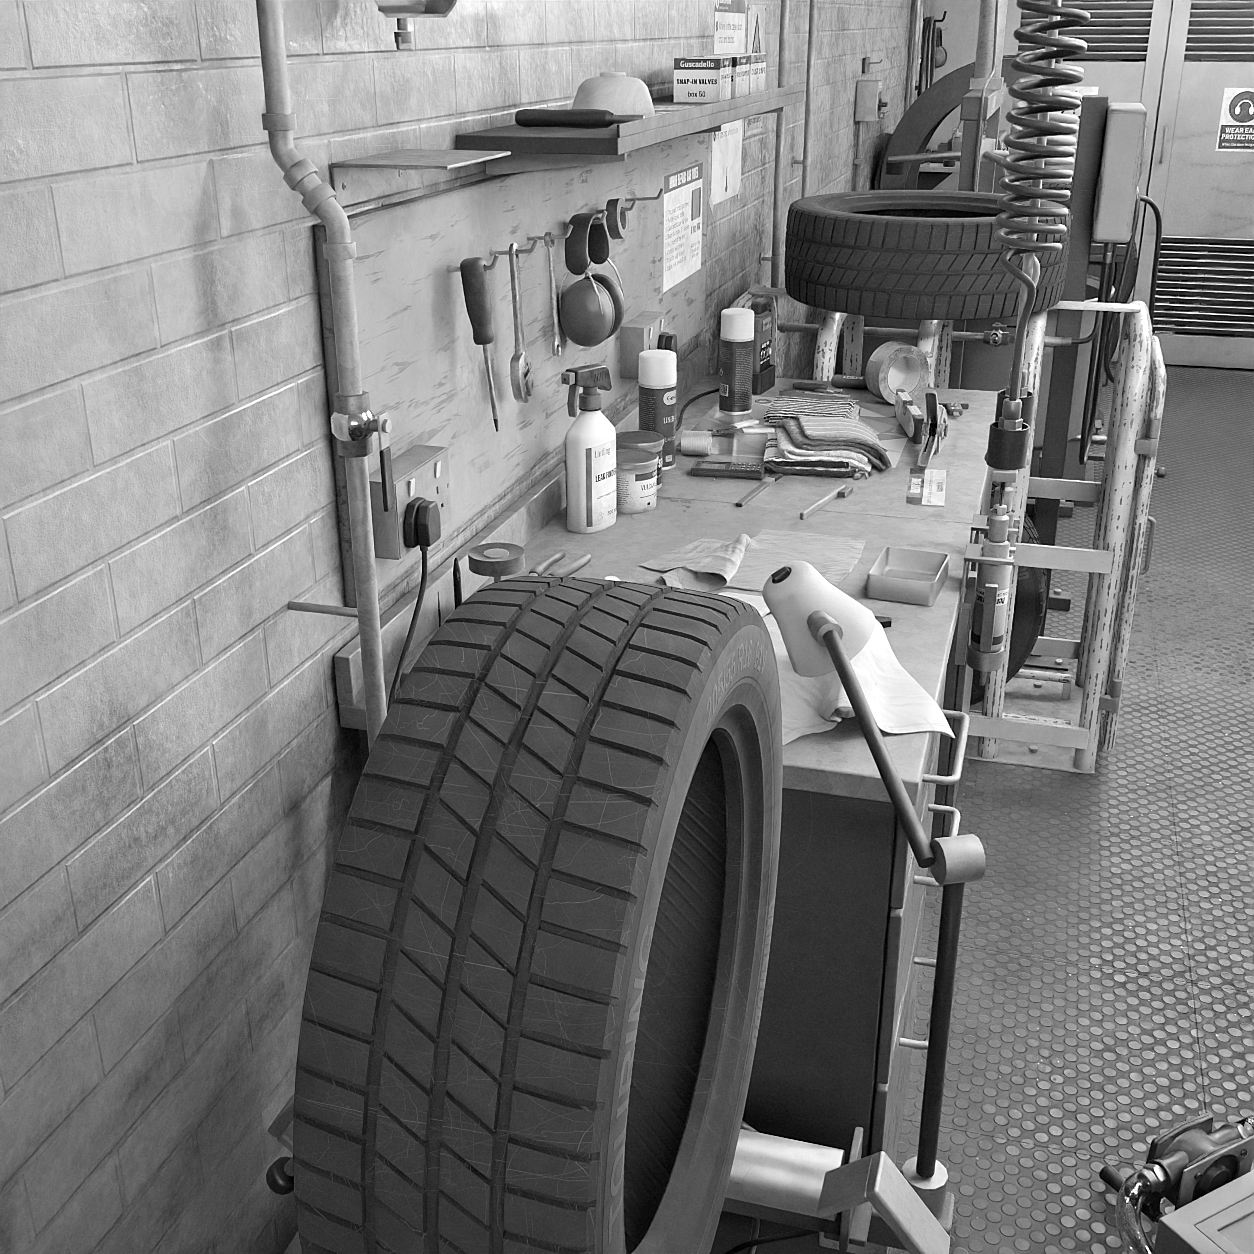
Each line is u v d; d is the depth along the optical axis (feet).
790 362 13.948
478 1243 2.814
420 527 5.265
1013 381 4.633
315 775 5.233
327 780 5.331
